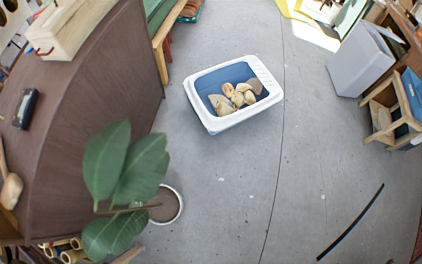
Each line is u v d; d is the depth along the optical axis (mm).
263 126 1205
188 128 1176
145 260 841
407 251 646
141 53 721
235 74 1325
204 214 981
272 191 1043
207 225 956
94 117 506
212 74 1200
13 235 165
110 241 344
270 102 1085
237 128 1191
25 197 238
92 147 295
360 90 1217
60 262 619
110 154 293
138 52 692
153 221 794
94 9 391
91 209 536
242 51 1452
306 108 1279
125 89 673
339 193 1032
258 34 1557
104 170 283
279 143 1164
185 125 1182
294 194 1036
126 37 564
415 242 654
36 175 271
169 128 1170
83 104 437
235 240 923
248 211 994
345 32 1426
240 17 1647
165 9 898
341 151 1157
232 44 1478
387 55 763
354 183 1057
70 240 528
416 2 465
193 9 1416
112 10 463
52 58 373
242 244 913
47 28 262
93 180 286
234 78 1336
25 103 297
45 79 357
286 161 1119
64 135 375
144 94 879
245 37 1525
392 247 751
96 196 293
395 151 1170
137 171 334
